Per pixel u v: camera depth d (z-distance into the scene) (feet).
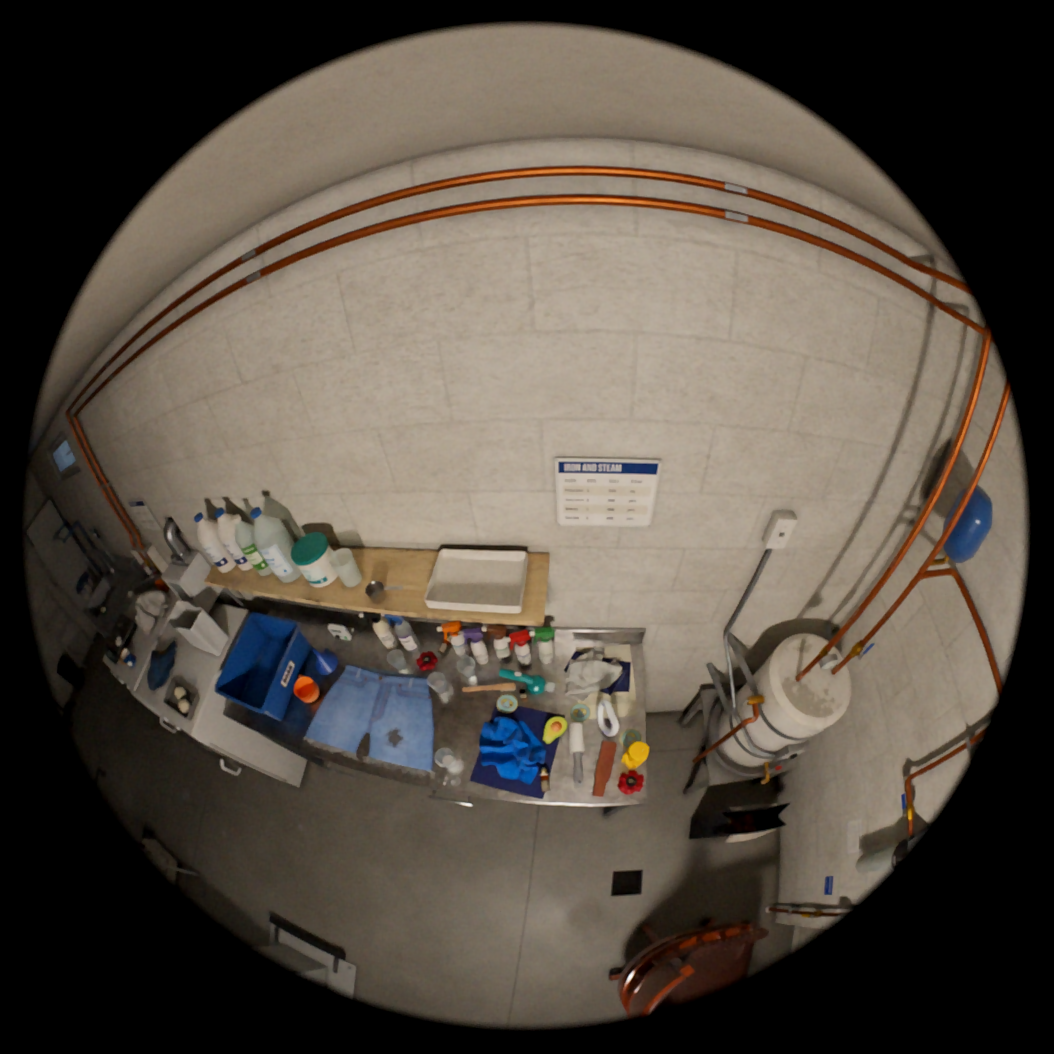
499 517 3.431
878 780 2.333
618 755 3.565
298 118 0.490
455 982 2.574
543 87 0.657
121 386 2.513
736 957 1.722
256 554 3.483
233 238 1.661
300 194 1.424
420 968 2.766
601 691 4.165
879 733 2.689
